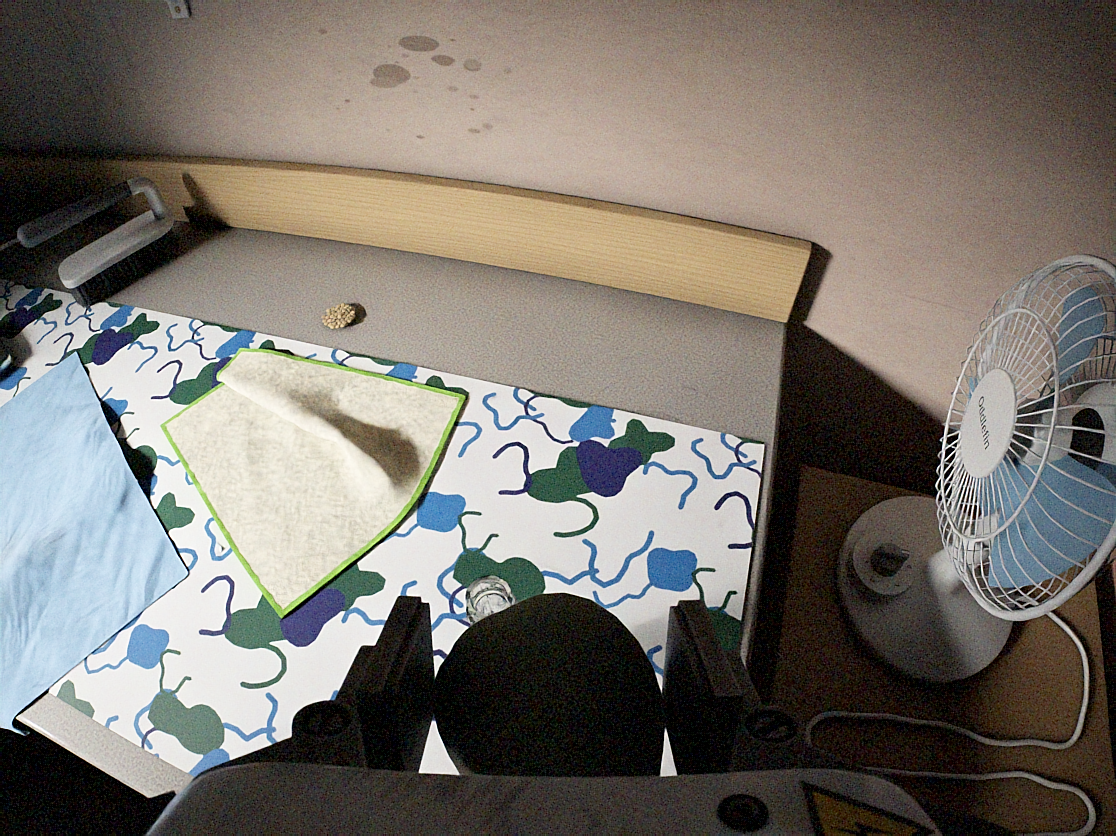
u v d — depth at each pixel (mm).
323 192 656
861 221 543
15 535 477
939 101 434
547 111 543
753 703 119
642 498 521
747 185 550
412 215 654
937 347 627
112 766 375
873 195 519
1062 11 348
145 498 507
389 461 526
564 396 583
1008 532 363
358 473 518
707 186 563
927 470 785
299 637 446
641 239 606
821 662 577
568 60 499
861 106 460
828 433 783
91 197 603
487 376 596
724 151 530
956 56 401
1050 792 481
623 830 66
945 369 647
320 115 598
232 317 642
